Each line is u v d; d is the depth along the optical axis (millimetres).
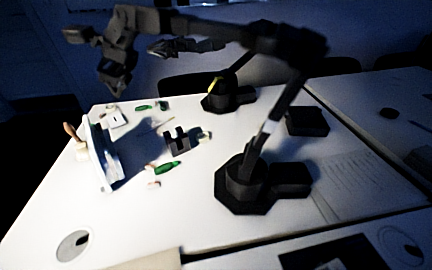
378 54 2370
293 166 567
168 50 686
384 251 431
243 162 476
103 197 574
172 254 438
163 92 1054
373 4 1976
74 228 502
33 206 558
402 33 2235
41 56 1959
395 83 1025
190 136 781
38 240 484
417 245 438
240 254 437
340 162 640
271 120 381
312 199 545
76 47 1821
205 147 727
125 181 617
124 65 417
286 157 673
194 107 955
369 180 580
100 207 548
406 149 648
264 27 292
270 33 342
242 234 478
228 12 1823
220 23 318
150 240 474
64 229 503
